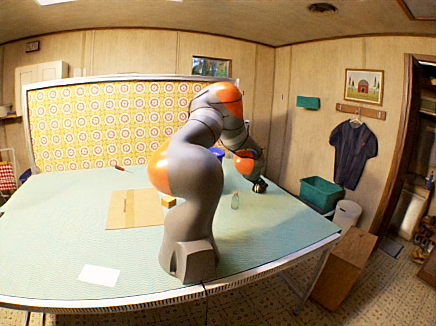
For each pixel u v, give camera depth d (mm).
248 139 999
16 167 1952
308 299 1292
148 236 855
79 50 1946
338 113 2141
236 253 787
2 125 1721
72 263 617
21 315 768
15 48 1522
